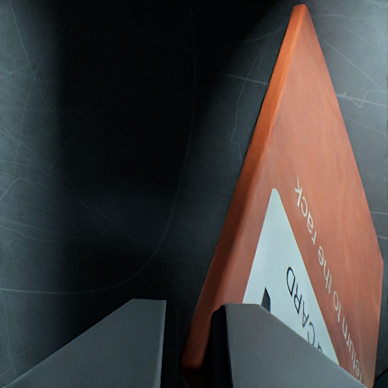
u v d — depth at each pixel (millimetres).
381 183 210
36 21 205
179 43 199
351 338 169
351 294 175
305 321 135
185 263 248
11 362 311
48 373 78
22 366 311
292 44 162
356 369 170
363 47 186
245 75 200
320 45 189
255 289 112
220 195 227
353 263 182
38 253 263
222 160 219
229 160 218
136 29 199
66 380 77
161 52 202
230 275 104
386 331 245
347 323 167
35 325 290
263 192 123
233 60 198
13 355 307
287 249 131
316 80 176
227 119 210
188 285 254
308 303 138
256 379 79
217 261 106
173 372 85
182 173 225
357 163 208
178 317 96
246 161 127
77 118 223
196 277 251
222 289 101
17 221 256
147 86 210
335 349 153
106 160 230
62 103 220
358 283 185
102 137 225
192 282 253
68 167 235
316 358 85
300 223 141
